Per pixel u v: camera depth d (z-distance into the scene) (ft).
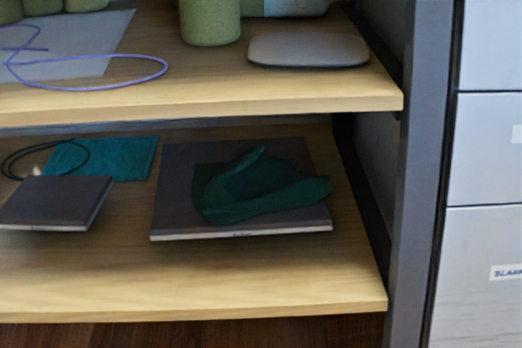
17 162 3.999
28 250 3.077
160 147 4.133
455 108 2.296
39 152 4.127
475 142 2.335
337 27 3.176
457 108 2.276
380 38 3.212
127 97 2.330
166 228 2.940
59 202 3.183
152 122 4.523
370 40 3.178
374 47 3.061
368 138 3.989
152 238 2.945
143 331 3.538
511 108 2.279
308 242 3.093
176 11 3.621
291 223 2.965
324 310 2.687
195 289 2.780
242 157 3.450
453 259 2.561
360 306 2.685
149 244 3.111
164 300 2.714
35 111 2.254
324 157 3.933
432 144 2.333
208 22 2.837
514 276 2.613
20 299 2.723
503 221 2.491
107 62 2.747
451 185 2.410
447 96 2.354
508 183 2.416
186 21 2.875
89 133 4.384
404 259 2.550
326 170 3.775
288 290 2.758
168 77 2.523
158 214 3.055
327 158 3.919
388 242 3.182
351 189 3.560
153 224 2.973
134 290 2.780
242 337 3.481
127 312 2.657
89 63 2.747
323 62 2.544
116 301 2.711
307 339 3.451
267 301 2.694
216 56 2.763
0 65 2.803
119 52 2.885
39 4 3.658
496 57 2.192
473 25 2.139
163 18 3.472
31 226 3.051
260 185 3.277
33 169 3.899
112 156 4.025
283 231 2.976
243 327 3.557
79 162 3.962
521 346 2.794
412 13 2.150
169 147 3.744
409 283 2.603
